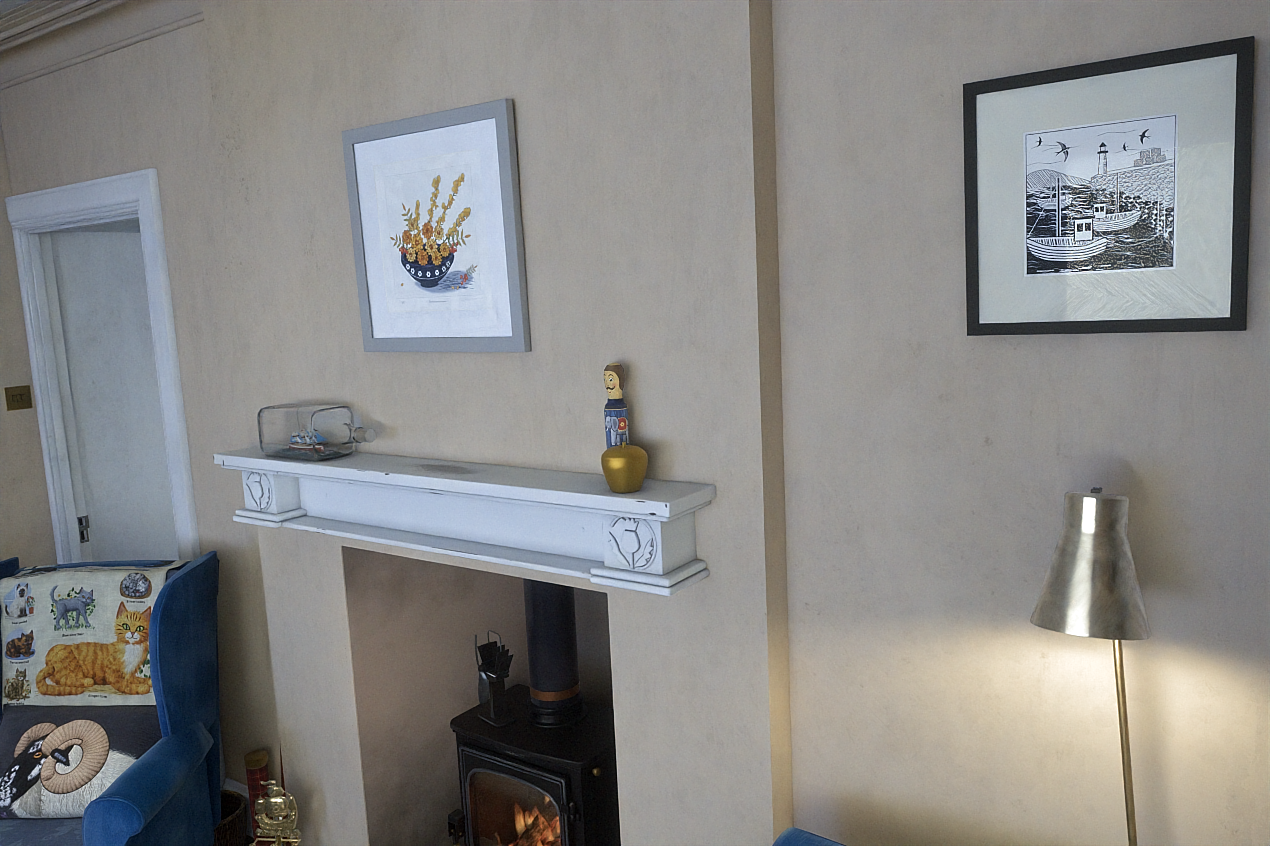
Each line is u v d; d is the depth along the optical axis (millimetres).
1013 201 1561
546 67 1970
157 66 3047
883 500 1783
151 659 2565
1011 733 1708
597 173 1936
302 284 2520
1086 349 1549
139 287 4129
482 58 2063
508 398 2161
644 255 1899
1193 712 1536
